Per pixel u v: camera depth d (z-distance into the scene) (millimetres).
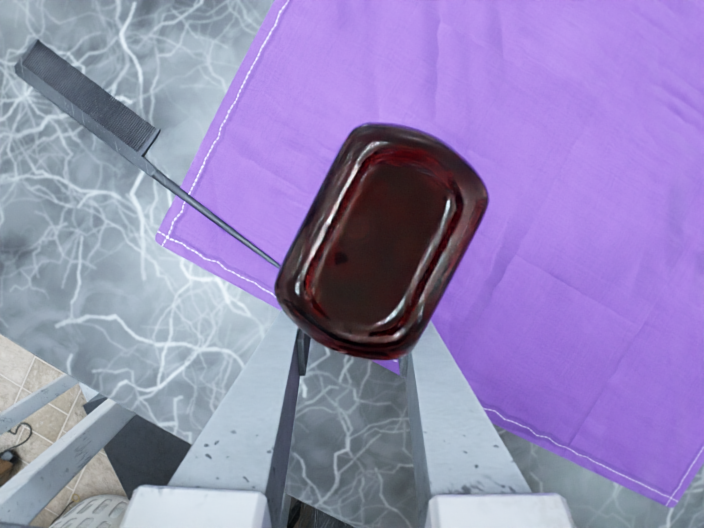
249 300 289
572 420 301
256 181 282
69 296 286
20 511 340
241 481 99
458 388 125
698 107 285
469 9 275
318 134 280
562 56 279
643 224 291
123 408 540
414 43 276
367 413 298
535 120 283
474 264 290
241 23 274
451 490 97
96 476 1277
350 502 304
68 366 290
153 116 277
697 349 299
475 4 275
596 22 278
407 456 302
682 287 295
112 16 271
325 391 296
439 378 129
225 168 281
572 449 303
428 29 276
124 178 280
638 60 281
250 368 133
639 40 280
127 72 274
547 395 299
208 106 278
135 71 274
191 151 280
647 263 293
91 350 290
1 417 756
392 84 279
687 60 282
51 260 284
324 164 282
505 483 99
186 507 90
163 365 292
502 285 292
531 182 286
